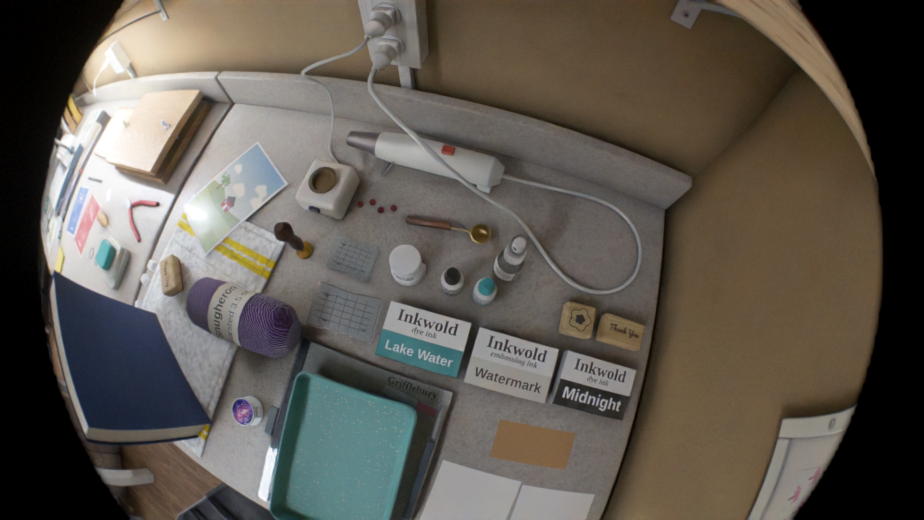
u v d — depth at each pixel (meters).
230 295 0.358
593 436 0.381
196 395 0.373
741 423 0.216
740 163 0.320
